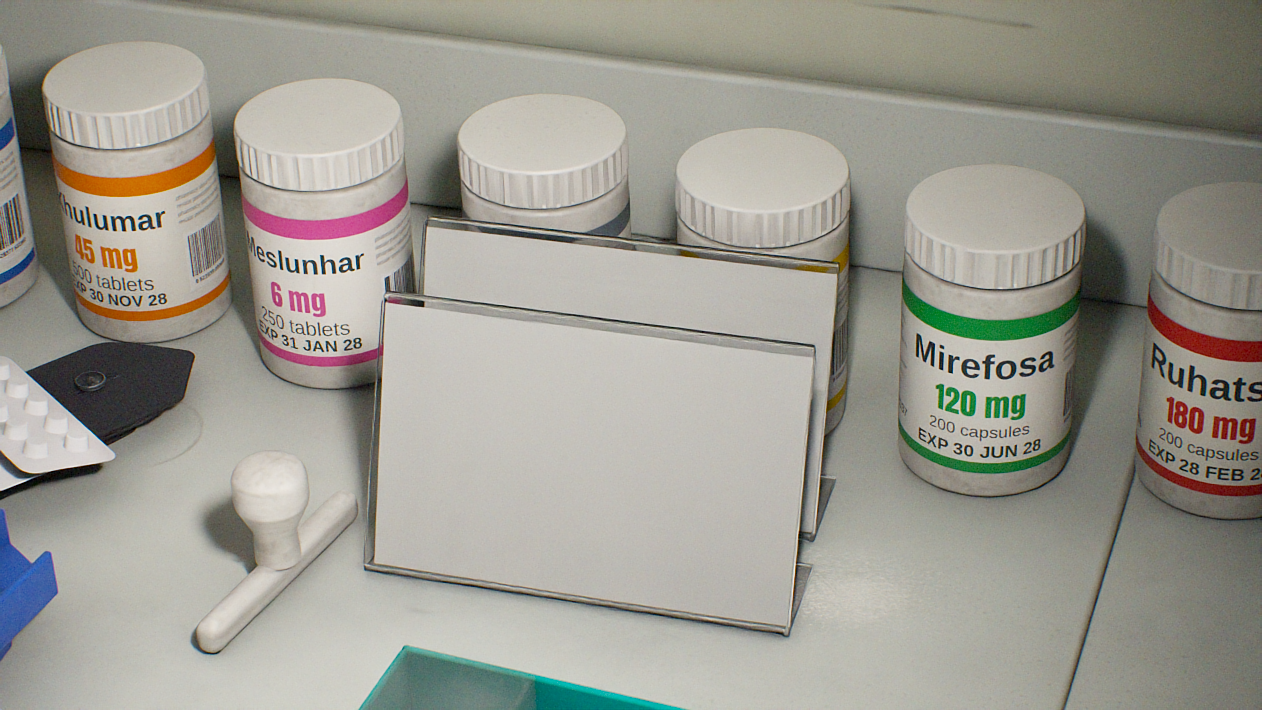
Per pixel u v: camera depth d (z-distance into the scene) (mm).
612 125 1007
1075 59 1050
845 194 970
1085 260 1081
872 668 903
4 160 1082
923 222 942
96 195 1046
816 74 1089
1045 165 1064
